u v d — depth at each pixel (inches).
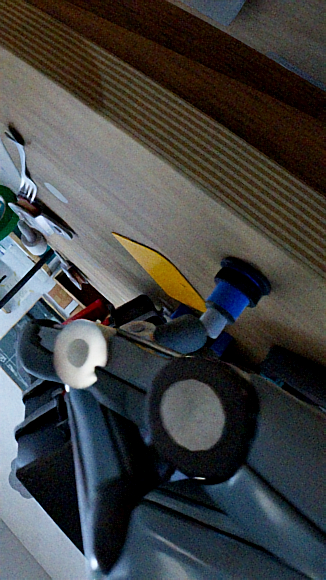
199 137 6.44
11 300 109.07
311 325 6.24
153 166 6.82
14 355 100.91
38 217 20.23
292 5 24.16
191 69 9.91
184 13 10.88
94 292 105.58
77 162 10.25
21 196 21.72
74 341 3.64
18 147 14.42
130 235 11.62
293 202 5.62
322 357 6.83
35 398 15.05
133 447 2.86
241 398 2.25
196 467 2.19
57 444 11.30
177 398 2.54
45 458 11.14
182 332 5.24
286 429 1.97
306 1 23.11
